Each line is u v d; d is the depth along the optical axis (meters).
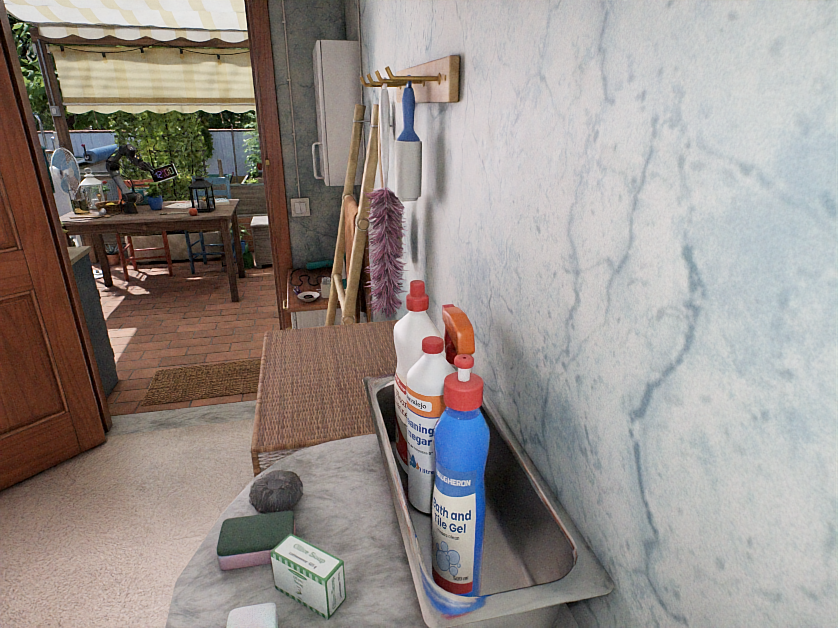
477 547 0.547
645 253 0.397
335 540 0.669
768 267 0.293
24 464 2.328
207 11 4.381
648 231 0.392
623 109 0.409
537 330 0.598
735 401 0.324
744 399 0.317
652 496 0.414
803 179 0.268
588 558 0.505
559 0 0.490
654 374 0.399
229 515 0.709
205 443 2.609
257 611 0.551
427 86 0.915
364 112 1.730
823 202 0.259
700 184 0.337
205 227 4.226
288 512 0.673
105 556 1.957
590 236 0.471
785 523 0.296
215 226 4.240
